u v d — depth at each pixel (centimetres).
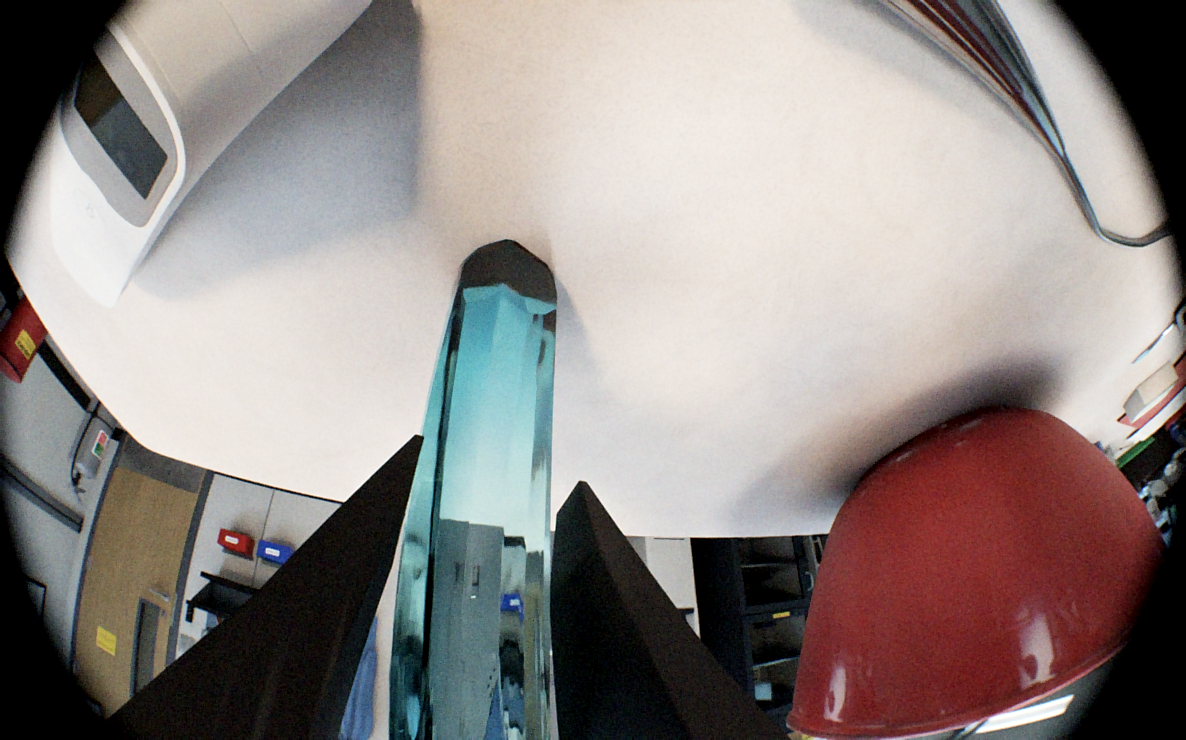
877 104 7.1
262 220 9.2
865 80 6.7
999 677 8.2
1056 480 11.1
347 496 25.5
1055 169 6.9
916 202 9.1
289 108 6.9
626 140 8.5
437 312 12.6
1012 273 10.6
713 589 242.8
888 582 15.5
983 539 12.3
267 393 15.8
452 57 6.7
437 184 9.1
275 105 6.7
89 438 105.1
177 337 12.4
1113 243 7.8
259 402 16.4
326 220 9.5
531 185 9.3
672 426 18.3
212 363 13.9
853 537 19.9
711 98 7.6
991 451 14.7
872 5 5.2
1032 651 7.6
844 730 12.9
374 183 8.9
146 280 9.9
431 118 7.8
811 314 12.9
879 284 11.7
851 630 16.1
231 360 13.9
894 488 18.7
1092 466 10.4
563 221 10.2
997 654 8.8
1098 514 8.6
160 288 10.3
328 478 23.2
